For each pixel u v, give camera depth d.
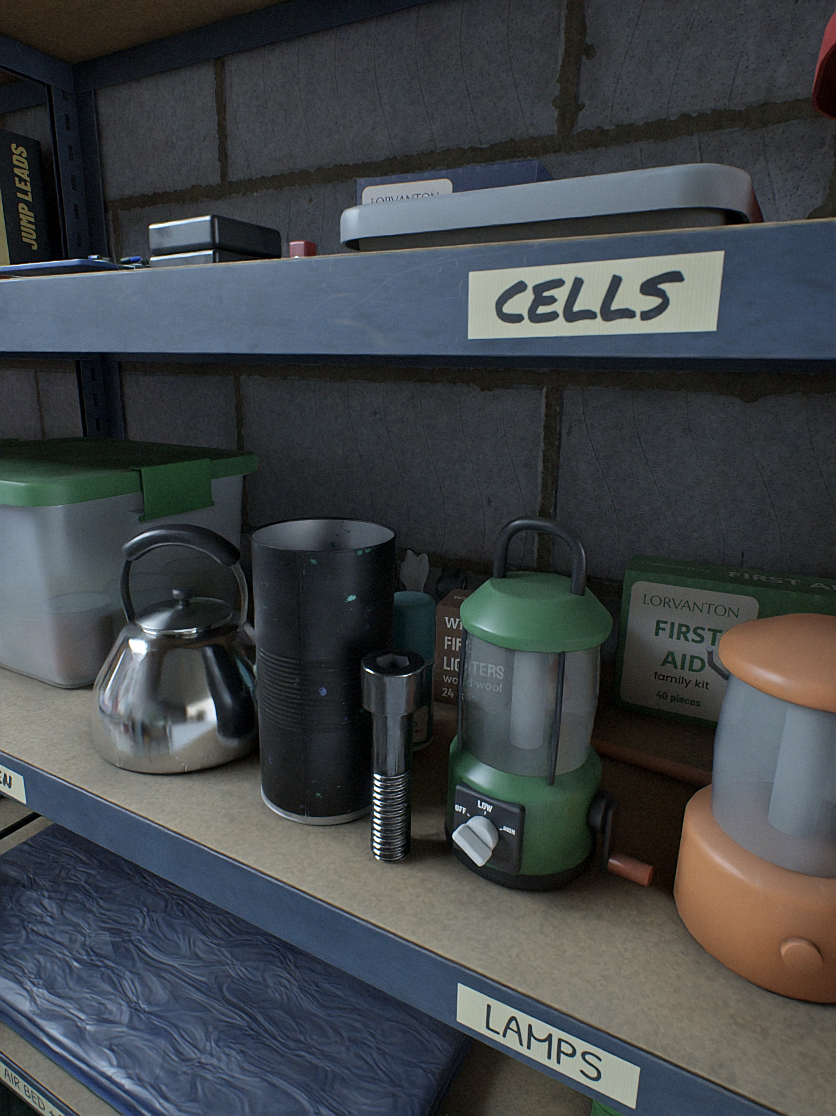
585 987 0.349
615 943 0.376
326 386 0.856
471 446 0.778
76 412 1.100
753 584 0.570
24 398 1.157
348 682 0.445
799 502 0.631
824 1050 0.319
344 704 0.449
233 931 0.790
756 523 0.653
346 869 0.428
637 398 0.680
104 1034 0.667
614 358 0.673
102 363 1.034
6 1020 0.715
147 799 0.492
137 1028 0.674
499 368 0.742
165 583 0.773
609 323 0.252
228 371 0.927
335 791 0.463
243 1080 0.624
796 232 0.219
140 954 0.757
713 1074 0.307
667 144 0.619
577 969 0.359
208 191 0.877
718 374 0.640
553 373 0.715
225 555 0.541
